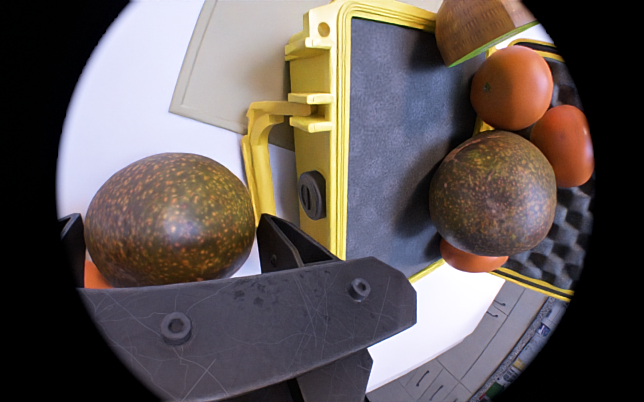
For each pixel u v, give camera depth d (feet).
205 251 0.267
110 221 0.229
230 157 0.509
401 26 0.360
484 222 0.358
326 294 0.167
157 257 0.236
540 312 3.707
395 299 0.186
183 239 0.248
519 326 4.008
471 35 0.289
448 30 0.314
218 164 0.349
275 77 0.491
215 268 0.284
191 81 0.415
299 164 0.559
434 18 0.378
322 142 0.434
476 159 0.386
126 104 0.377
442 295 1.471
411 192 0.520
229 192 0.315
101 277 0.383
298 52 0.337
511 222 0.337
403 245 0.582
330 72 0.323
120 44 0.336
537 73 0.349
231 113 0.473
